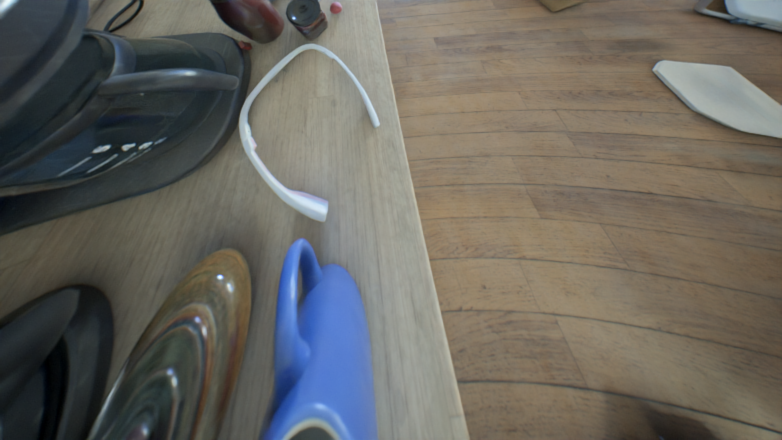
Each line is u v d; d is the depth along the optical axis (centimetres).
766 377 78.0
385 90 29.4
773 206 93.7
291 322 15.4
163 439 15.9
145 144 19.8
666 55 118.6
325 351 15.6
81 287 22.3
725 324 80.7
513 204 87.3
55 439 18.7
